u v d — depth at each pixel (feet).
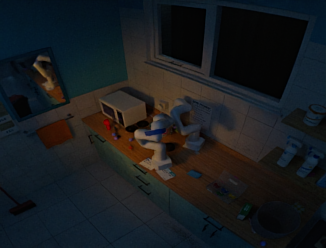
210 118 6.118
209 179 5.555
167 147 6.351
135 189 8.531
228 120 5.679
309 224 5.444
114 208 7.833
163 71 6.411
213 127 6.247
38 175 8.050
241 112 5.222
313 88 3.661
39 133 6.791
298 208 4.696
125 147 6.544
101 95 7.770
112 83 7.750
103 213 7.654
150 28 5.927
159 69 6.324
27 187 8.023
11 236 6.708
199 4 4.466
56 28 5.431
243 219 4.599
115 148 7.107
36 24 5.046
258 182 5.414
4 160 6.748
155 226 7.239
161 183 5.991
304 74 3.643
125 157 6.900
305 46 3.460
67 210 7.717
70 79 6.653
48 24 5.233
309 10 2.950
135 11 5.730
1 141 6.326
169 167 5.898
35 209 7.689
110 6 5.928
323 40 3.080
